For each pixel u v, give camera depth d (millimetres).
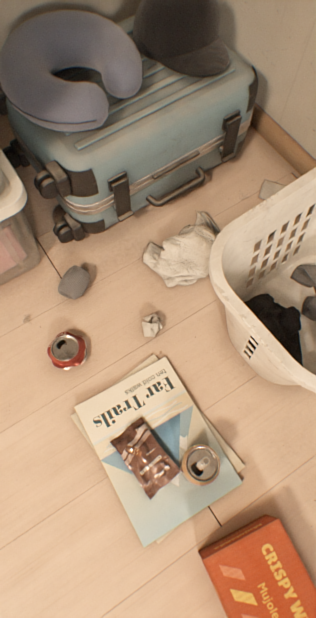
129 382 818
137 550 713
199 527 726
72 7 1030
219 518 732
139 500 733
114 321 884
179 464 757
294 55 876
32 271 934
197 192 1017
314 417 799
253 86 859
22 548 716
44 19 772
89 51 791
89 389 826
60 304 901
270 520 669
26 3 964
